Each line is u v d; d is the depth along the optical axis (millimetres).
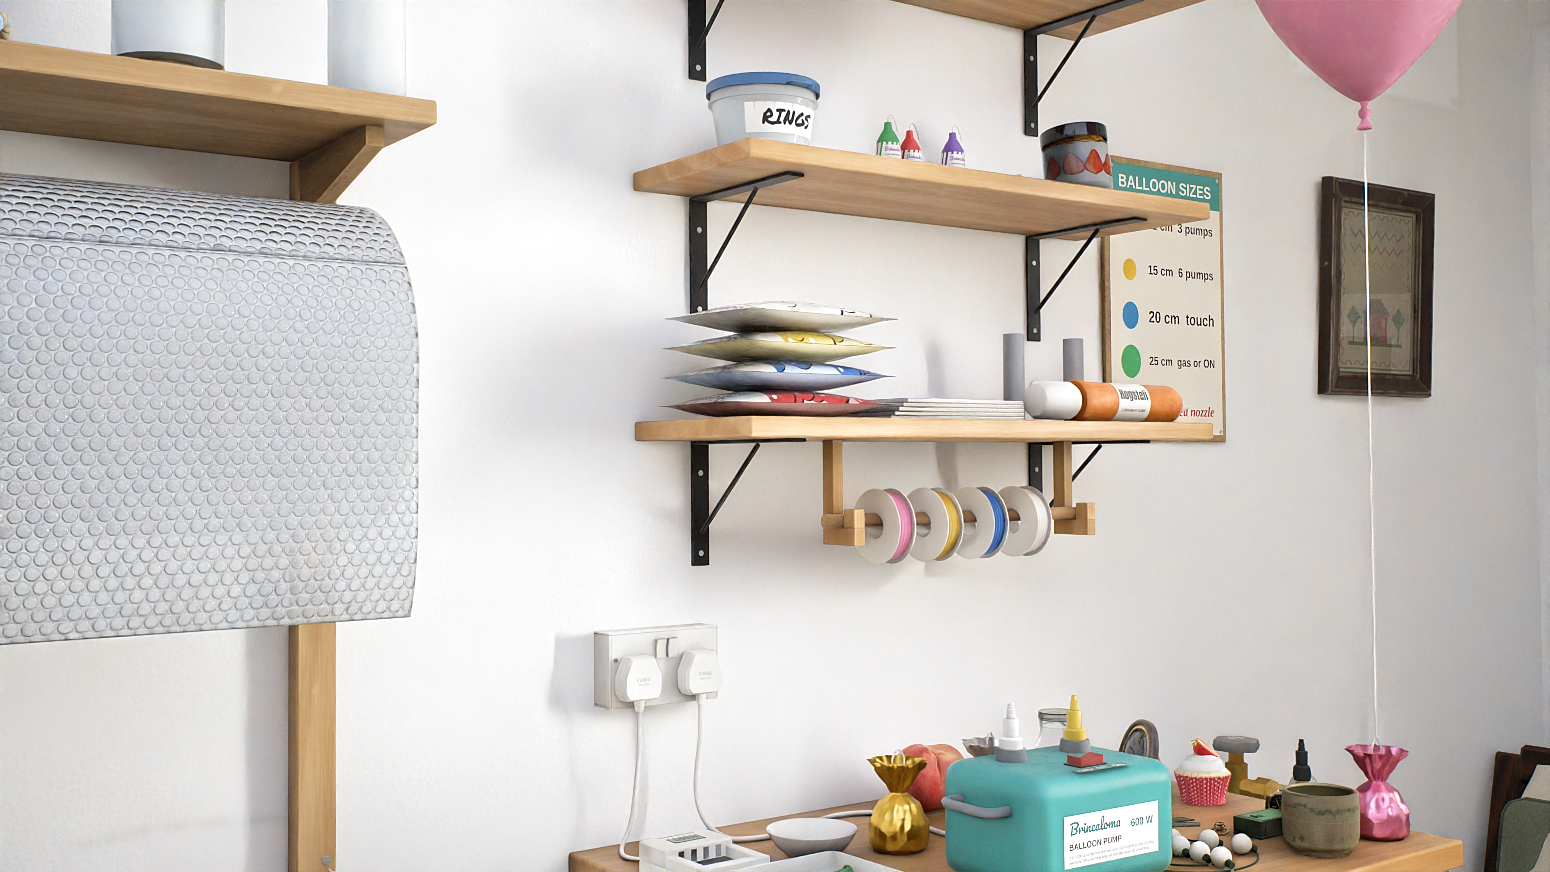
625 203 1780
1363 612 2600
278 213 1268
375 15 1375
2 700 1387
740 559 1860
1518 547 2893
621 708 1716
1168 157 2341
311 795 1517
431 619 1627
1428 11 1708
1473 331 2824
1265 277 2471
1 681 1387
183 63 1363
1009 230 2105
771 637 1884
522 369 1698
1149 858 1545
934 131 2064
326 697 1529
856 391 1973
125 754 1446
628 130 1785
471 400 1661
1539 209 2944
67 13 1435
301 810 1511
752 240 1884
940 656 2044
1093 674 2213
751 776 1861
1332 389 2527
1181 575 2331
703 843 1609
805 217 1933
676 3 1829
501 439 1680
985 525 1880
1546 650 2924
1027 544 1926
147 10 1329
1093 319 2234
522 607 1689
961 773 1559
